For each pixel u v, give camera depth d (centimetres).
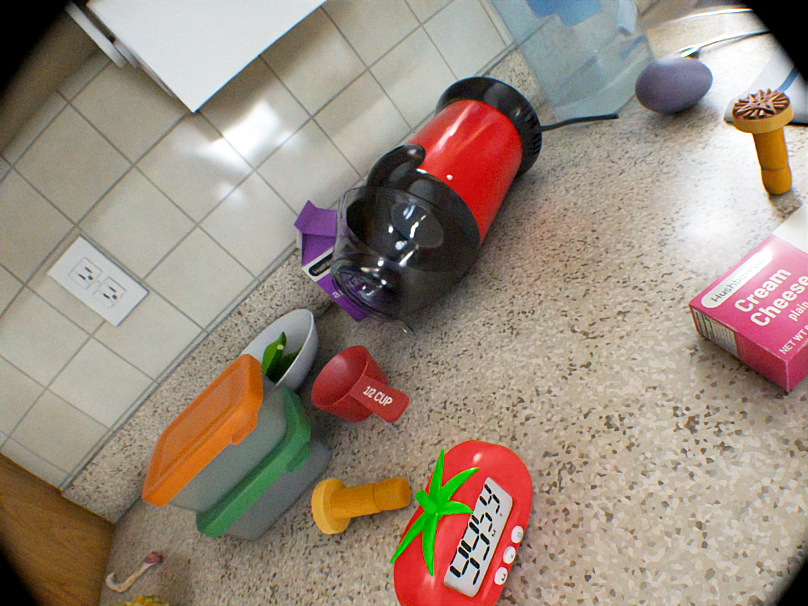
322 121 55.1
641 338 25.8
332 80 53.8
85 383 53.7
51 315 49.3
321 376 41.5
